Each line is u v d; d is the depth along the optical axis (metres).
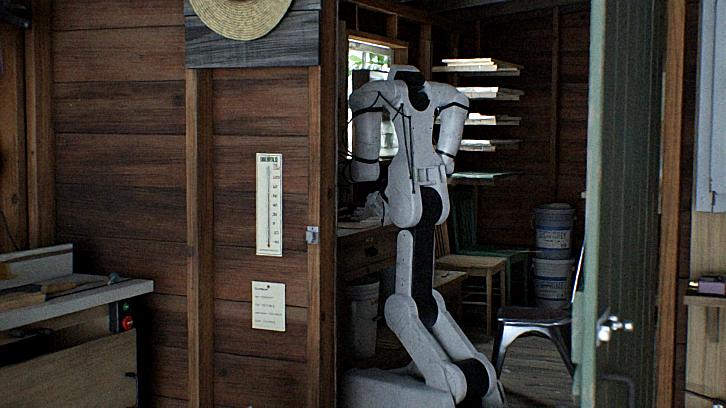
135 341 2.690
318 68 2.531
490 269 5.999
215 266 2.816
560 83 7.130
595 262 1.363
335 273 2.671
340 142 5.083
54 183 3.042
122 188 2.941
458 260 6.219
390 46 5.876
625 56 1.552
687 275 2.264
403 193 3.598
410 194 3.567
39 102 2.965
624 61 1.543
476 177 6.200
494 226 7.420
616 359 1.594
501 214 7.390
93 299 2.470
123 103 2.915
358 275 4.050
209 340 2.813
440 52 6.819
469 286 6.680
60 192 3.045
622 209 1.593
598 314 1.386
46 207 3.013
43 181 2.996
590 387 1.379
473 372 3.464
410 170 3.558
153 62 2.858
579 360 1.417
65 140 3.019
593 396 1.380
